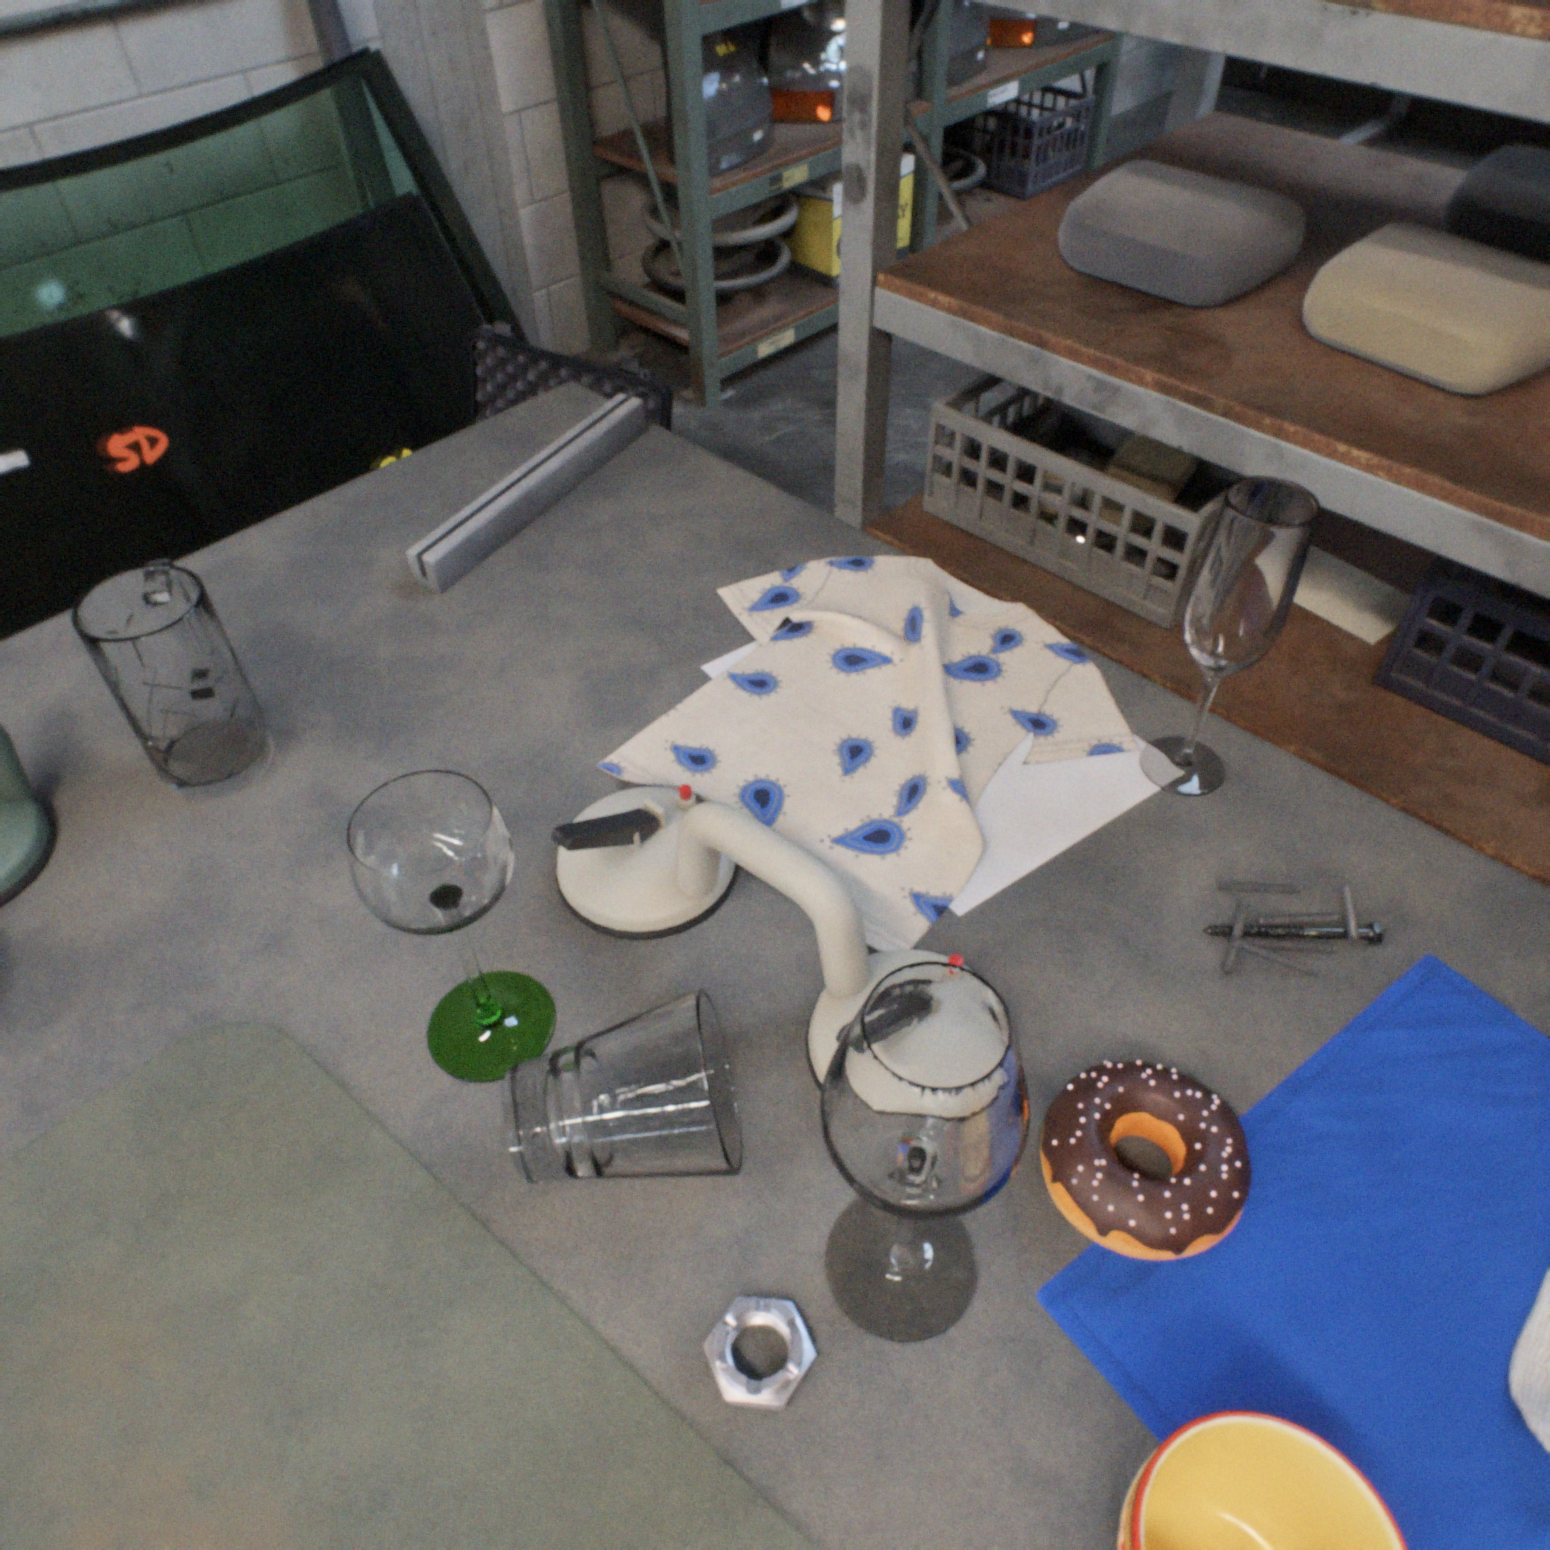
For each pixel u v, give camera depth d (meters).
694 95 2.418
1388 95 4.223
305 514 1.062
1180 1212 0.562
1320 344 1.259
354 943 0.729
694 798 0.764
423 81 2.457
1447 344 1.139
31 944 0.732
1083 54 3.299
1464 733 1.354
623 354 3.096
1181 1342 0.558
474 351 2.257
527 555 1.012
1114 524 1.464
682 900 0.723
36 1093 0.660
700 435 2.810
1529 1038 0.669
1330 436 1.128
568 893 0.736
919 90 2.958
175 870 0.772
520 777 0.827
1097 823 0.788
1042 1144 0.601
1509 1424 0.532
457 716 0.872
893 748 0.837
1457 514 1.074
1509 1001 0.687
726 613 0.952
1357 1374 0.547
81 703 0.888
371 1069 0.667
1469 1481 0.516
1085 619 1.510
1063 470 1.464
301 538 1.035
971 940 0.723
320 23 2.189
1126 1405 0.540
